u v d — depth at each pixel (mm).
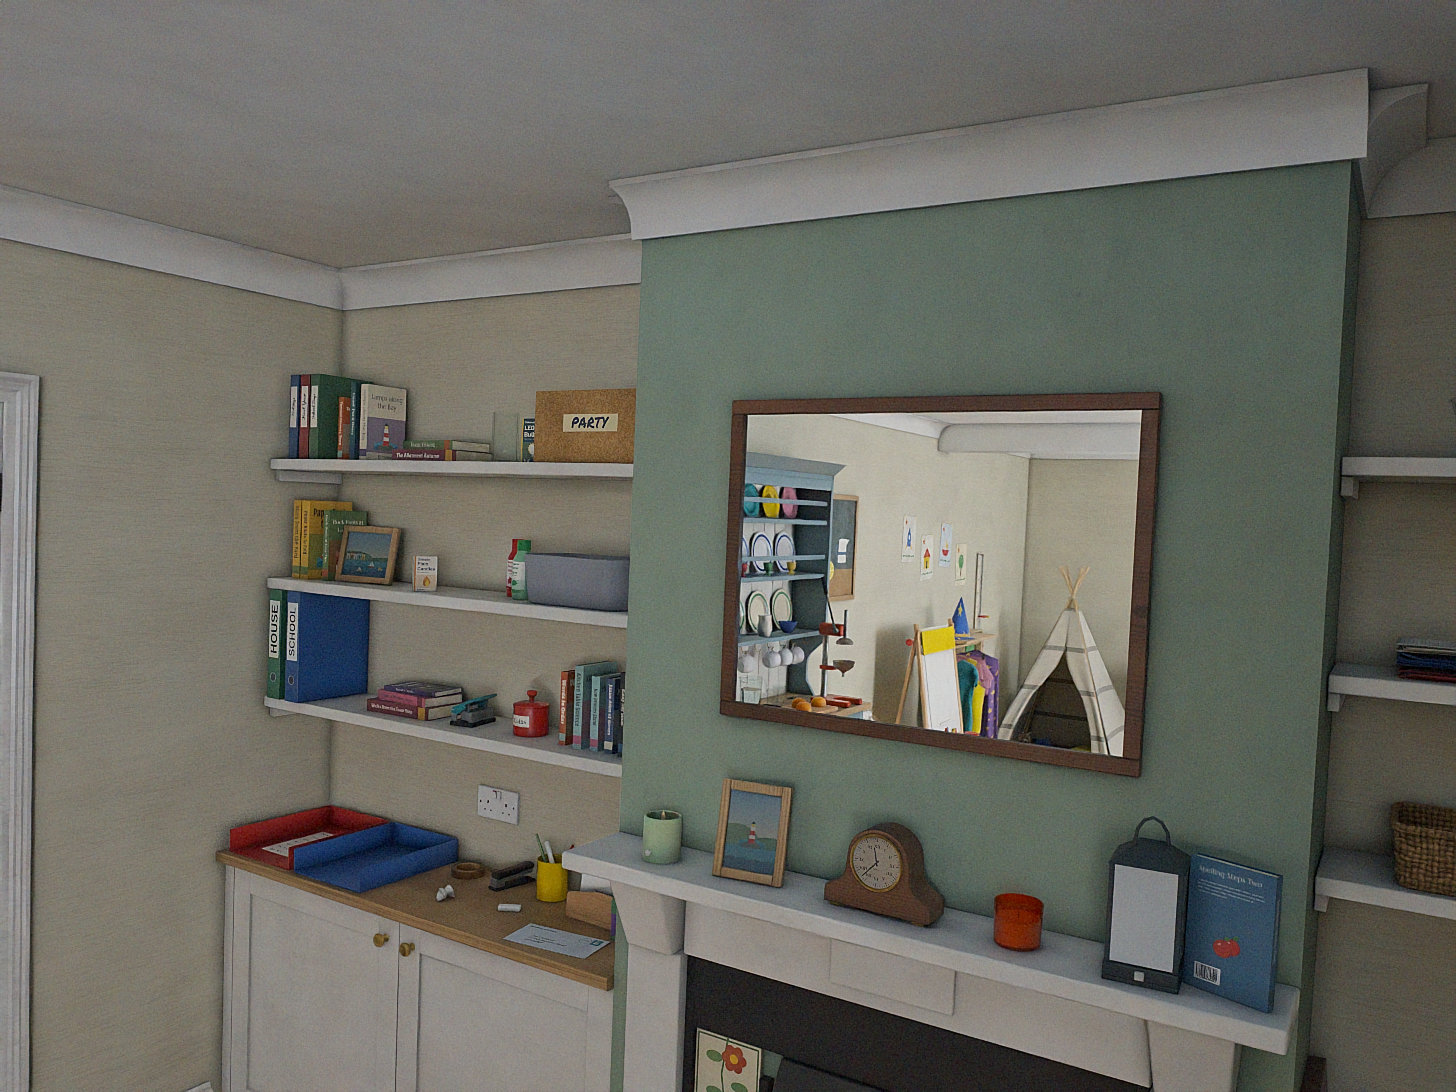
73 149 2175
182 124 2004
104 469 2771
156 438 2881
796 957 2102
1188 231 1762
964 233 1957
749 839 2087
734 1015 2195
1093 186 1829
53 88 1843
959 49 1554
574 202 2424
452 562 3125
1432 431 1894
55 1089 2744
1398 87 1608
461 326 3098
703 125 1907
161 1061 2983
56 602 2689
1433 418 1893
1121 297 1817
